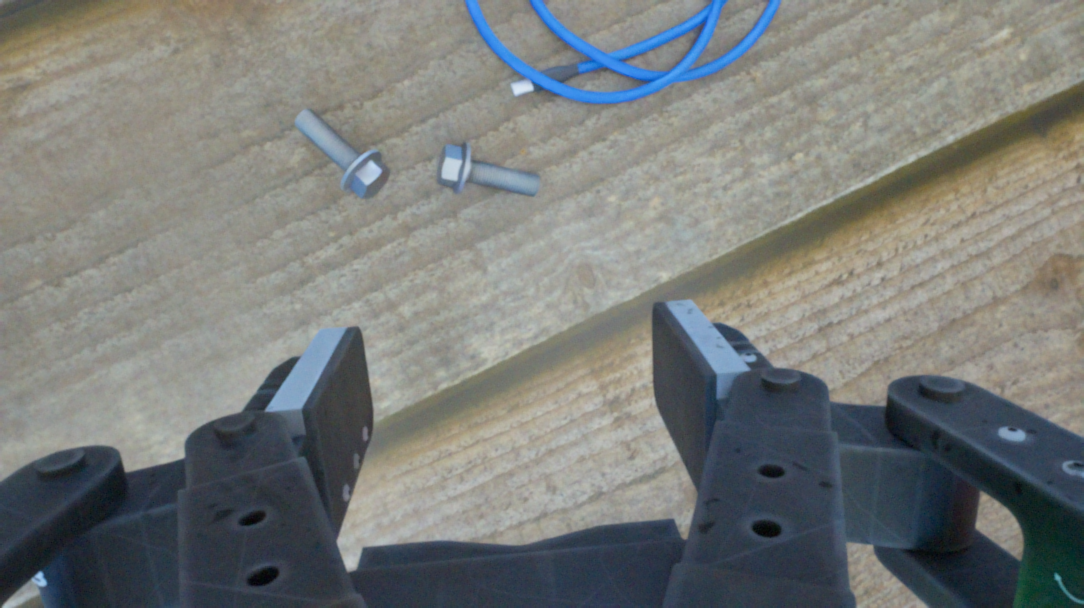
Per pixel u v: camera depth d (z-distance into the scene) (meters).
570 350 0.398
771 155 0.402
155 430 0.376
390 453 0.392
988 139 0.416
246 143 0.369
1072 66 0.418
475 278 0.389
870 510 0.091
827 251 0.411
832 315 0.414
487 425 0.397
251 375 0.379
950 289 0.422
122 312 0.369
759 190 0.403
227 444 0.089
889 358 0.421
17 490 0.082
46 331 0.366
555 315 0.396
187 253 0.370
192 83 0.364
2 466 0.369
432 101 0.378
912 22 0.405
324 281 0.380
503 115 0.383
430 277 0.386
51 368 0.368
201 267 0.372
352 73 0.372
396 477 0.393
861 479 0.090
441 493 0.397
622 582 0.063
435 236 0.384
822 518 0.060
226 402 0.379
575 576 0.064
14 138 0.356
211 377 0.377
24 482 0.083
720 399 0.104
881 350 0.420
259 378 0.380
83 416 0.371
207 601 0.055
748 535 0.058
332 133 0.361
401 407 0.390
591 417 0.403
